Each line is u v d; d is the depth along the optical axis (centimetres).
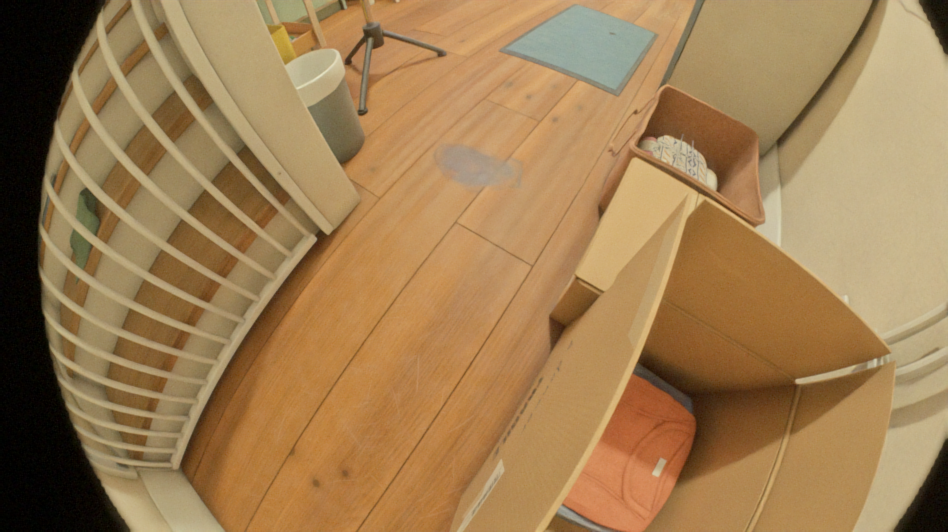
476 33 109.0
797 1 32.5
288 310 55.5
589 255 39.3
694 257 22.1
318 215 56.1
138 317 32.0
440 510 40.9
